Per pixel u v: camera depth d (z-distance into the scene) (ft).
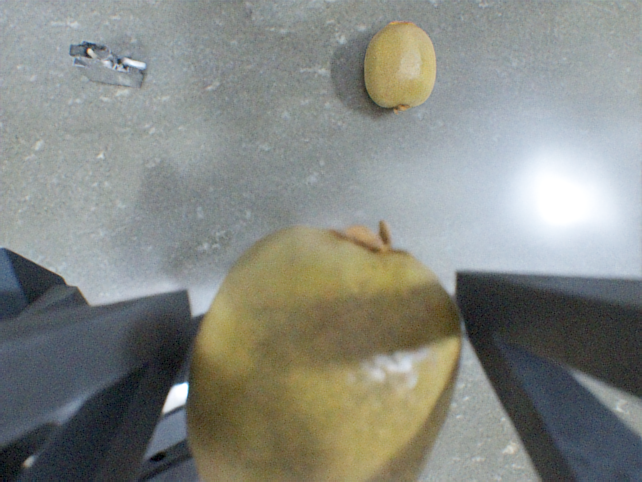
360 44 1.184
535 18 1.219
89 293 1.142
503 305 0.252
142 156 1.146
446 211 1.209
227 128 1.161
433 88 1.201
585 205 1.239
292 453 0.241
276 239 0.288
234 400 0.250
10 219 1.124
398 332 0.251
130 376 0.261
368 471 0.249
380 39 1.067
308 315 0.247
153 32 1.143
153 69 1.145
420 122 1.200
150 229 1.151
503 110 1.217
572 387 0.237
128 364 0.241
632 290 0.180
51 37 1.124
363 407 0.241
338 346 0.242
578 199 1.237
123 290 1.148
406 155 1.198
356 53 1.184
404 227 1.201
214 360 0.266
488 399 1.227
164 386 0.281
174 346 0.297
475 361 1.223
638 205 1.252
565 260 1.237
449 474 1.223
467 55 1.207
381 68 1.065
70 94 1.130
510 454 1.235
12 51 1.117
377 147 1.192
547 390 0.236
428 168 1.203
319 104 1.178
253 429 0.245
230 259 1.168
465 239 1.215
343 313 0.246
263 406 0.243
